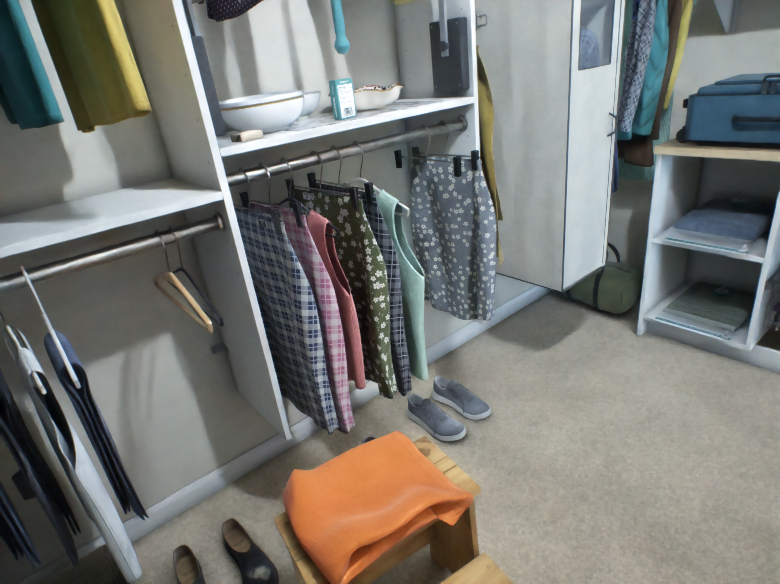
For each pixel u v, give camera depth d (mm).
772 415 1829
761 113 1741
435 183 1757
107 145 1312
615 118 1784
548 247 1888
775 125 1723
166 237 1164
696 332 2186
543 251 1913
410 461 1201
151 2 1096
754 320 1989
